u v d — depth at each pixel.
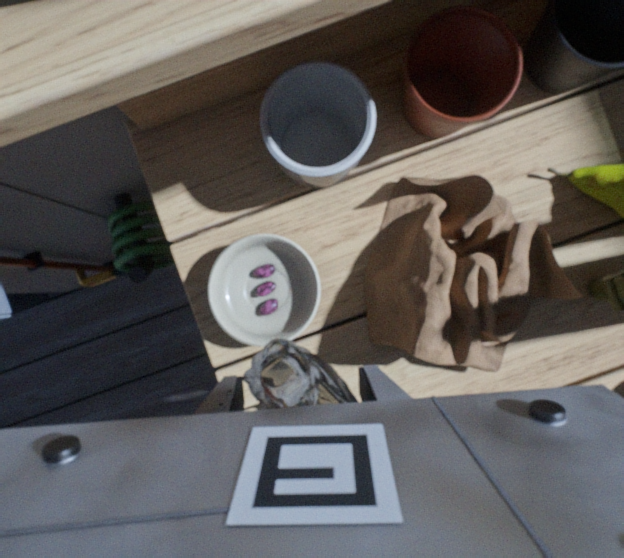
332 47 0.412
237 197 0.440
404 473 0.071
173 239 0.443
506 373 0.434
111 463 0.077
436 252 0.376
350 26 0.387
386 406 0.090
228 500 0.067
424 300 0.366
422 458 0.074
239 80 0.410
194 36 0.140
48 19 0.140
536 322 0.434
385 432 0.081
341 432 0.082
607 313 0.433
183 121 0.442
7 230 0.647
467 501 0.064
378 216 0.437
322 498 0.066
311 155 0.433
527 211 0.435
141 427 0.088
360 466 0.072
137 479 0.073
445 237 0.429
